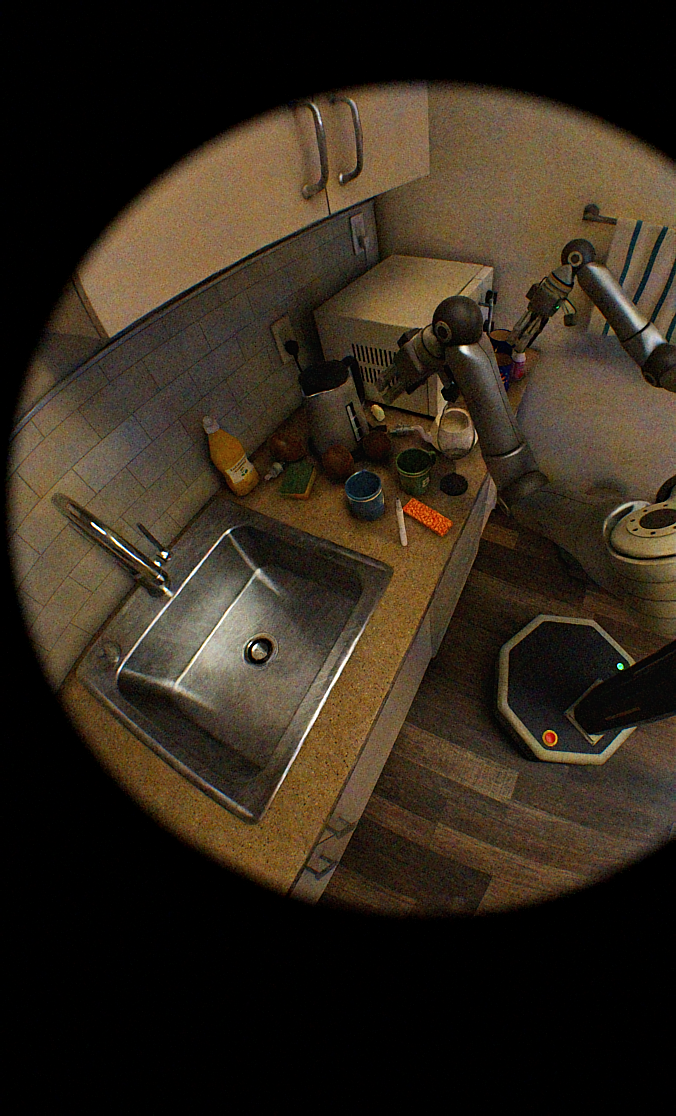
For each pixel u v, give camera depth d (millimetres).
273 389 990
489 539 1857
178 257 350
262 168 393
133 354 612
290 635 856
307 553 815
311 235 916
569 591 1673
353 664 653
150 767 537
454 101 797
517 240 1033
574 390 1332
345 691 624
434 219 1077
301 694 774
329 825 712
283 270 876
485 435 586
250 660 819
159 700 717
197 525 848
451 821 1158
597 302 762
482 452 633
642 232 816
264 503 886
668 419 1252
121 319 320
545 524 512
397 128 588
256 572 959
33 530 521
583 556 402
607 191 841
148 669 707
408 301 941
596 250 965
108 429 613
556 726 1119
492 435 580
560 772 1236
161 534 791
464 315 483
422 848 1107
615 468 1514
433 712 1387
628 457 1446
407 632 686
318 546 804
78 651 648
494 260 1105
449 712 1385
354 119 441
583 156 799
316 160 463
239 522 851
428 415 1068
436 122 859
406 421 1055
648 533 315
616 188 826
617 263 897
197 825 486
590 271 723
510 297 1175
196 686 781
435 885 1029
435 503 870
